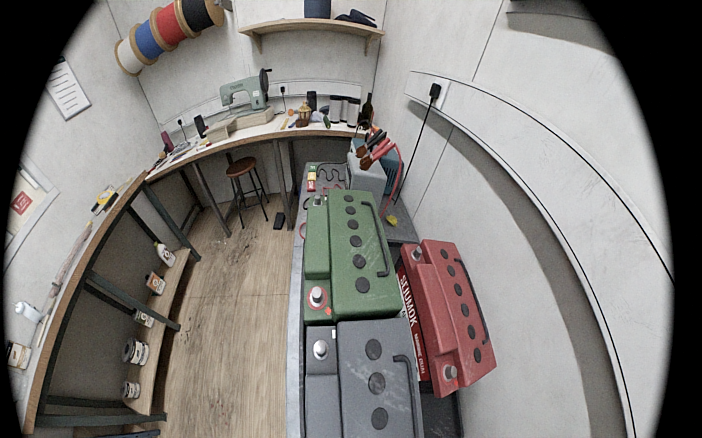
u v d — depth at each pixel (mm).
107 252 382
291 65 673
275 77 717
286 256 1243
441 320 230
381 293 239
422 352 264
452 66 221
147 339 641
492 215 248
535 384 142
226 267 1149
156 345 646
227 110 796
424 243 305
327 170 743
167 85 414
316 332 225
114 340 432
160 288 778
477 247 308
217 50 428
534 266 158
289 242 1306
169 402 648
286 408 321
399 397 179
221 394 771
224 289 1068
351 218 302
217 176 1238
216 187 1332
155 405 600
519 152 130
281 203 1523
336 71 746
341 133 740
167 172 622
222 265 1154
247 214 1429
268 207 1486
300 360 341
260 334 971
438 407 335
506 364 217
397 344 208
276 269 1185
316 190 652
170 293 815
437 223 469
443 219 435
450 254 300
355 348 202
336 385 181
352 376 187
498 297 251
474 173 277
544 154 88
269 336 974
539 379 135
